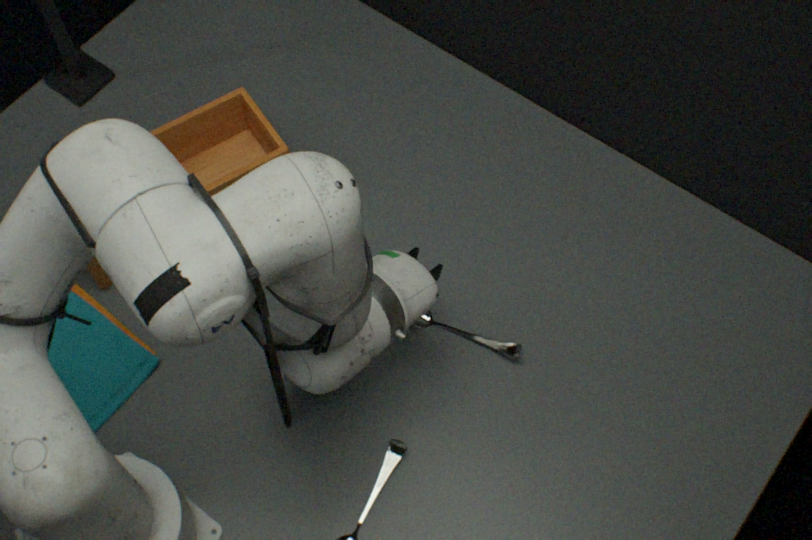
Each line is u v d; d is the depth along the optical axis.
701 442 0.953
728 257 1.052
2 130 1.130
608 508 0.922
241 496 0.927
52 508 0.655
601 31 0.990
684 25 0.914
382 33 1.201
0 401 0.674
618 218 1.075
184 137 1.063
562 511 0.920
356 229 0.631
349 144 1.122
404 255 0.891
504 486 0.932
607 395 0.976
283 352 0.807
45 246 0.653
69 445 0.669
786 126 0.927
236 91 1.060
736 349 1.000
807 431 1.874
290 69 1.174
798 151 0.941
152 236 0.580
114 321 1.004
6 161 1.109
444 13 1.135
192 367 0.989
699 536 0.910
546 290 1.032
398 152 1.116
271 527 0.913
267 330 0.631
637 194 1.090
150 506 0.827
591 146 1.121
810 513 1.799
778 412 0.968
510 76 1.144
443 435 0.956
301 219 0.594
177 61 1.179
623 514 0.919
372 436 0.955
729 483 0.934
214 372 0.987
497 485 0.932
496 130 1.132
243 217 0.586
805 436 1.869
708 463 0.943
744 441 0.954
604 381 0.983
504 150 1.118
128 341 0.983
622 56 0.998
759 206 1.036
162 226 0.582
